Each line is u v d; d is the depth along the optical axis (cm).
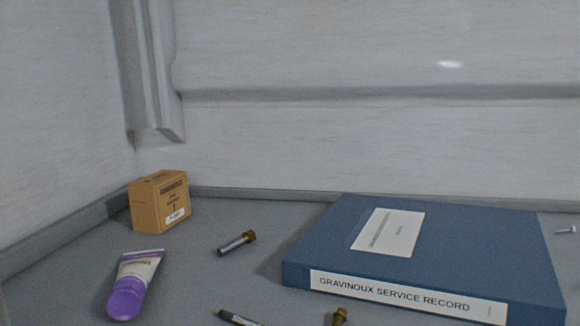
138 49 73.1
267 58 73.7
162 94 74.3
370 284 47.5
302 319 45.7
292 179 81.0
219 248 59.9
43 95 63.8
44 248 61.9
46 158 64.6
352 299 48.9
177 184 72.1
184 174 73.7
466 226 59.1
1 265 55.1
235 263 58.2
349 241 55.6
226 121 80.9
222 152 82.7
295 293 50.6
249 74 73.3
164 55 74.8
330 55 71.6
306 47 73.6
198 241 65.3
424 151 74.1
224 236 66.7
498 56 64.4
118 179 81.7
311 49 73.3
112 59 78.6
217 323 45.6
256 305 48.5
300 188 81.1
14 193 59.3
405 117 73.3
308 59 71.2
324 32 72.6
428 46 69.0
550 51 63.3
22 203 60.6
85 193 73.0
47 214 65.0
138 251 61.2
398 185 76.8
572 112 67.4
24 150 60.7
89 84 73.3
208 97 79.7
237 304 48.9
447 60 65.9
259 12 74.1
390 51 69.9
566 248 58.9
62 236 65.2
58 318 47.5
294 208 77.2
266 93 76.3
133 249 63.5
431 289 44.8
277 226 69.7
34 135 62.3
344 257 51.5
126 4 78.4
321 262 50.5
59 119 66.9
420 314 45.8
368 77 69.1
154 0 70.4
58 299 51.2
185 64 76.0
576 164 69.3
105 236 68.4
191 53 78.3
